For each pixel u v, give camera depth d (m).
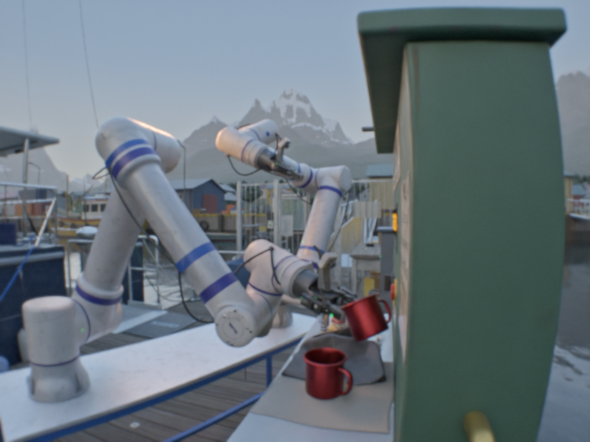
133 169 0.761
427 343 0.384
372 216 5.922
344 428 0.502
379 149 1.098
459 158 0.371
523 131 0.347
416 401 0.386
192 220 0.781
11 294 2.703
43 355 0.788
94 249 0.948
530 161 0.346
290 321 1.598
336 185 1.667
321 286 0.752
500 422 0.353
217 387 2.301
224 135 1.212
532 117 0.343
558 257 0.336
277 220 6.398
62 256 3.371
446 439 0.373
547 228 0.341
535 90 0.340
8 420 0.658
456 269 0.374
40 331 0.787
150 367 1.086
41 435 0.647
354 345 0.798
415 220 0.389
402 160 0.571
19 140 3.633
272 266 0.815
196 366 1.119
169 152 0.960
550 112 0.336
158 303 4.306
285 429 0.506
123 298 4.557
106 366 1.057
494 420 0.356
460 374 0.371
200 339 1.391
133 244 0.998
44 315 0.794
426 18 0.359
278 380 0.683
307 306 0.705
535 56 0.338
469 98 0.366
